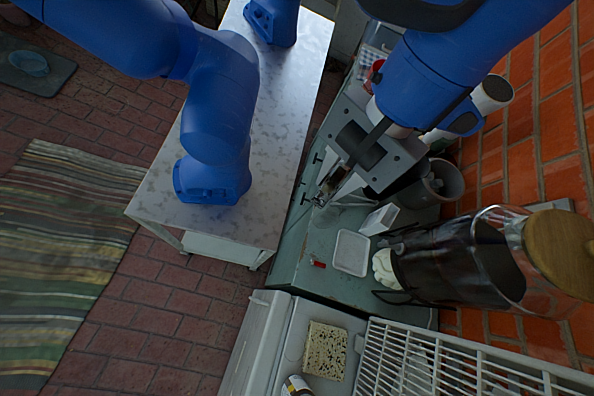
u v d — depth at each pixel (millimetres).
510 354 379
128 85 1679
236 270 1459
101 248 1333
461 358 530
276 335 650
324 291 695
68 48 1661
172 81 1776
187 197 692
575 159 608
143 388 1209
